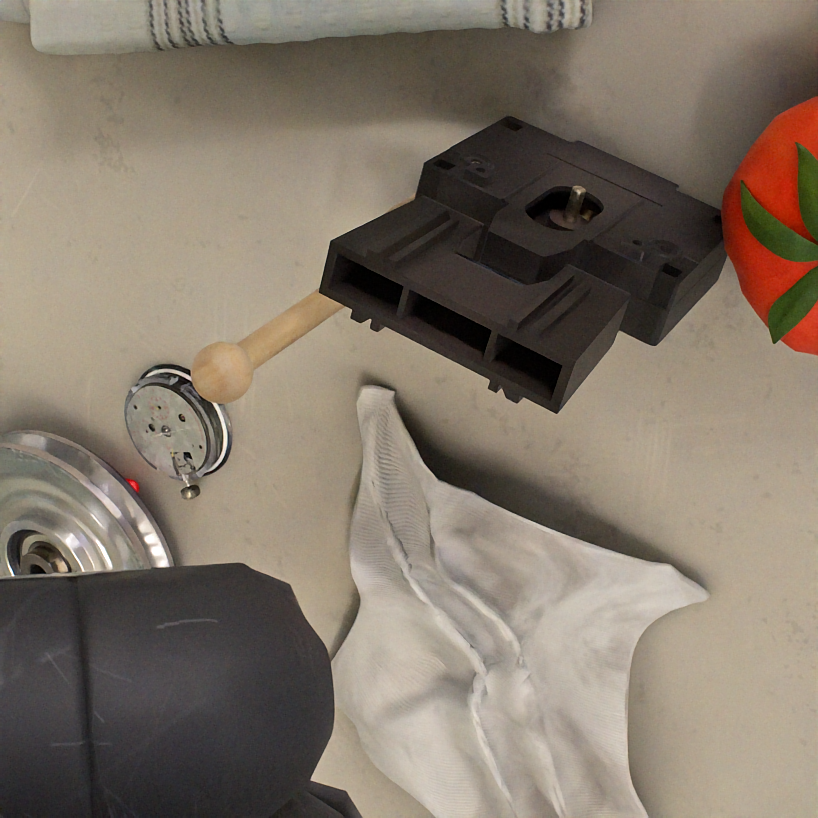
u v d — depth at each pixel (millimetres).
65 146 423
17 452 452
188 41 353
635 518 376
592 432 372
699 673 385
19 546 476
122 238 427
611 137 336
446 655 412
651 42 321
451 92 352
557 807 392
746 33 309
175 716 111
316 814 138
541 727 389
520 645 394
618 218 307
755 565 363
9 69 422
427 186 310
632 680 398
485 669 399
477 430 390
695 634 381
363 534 407
